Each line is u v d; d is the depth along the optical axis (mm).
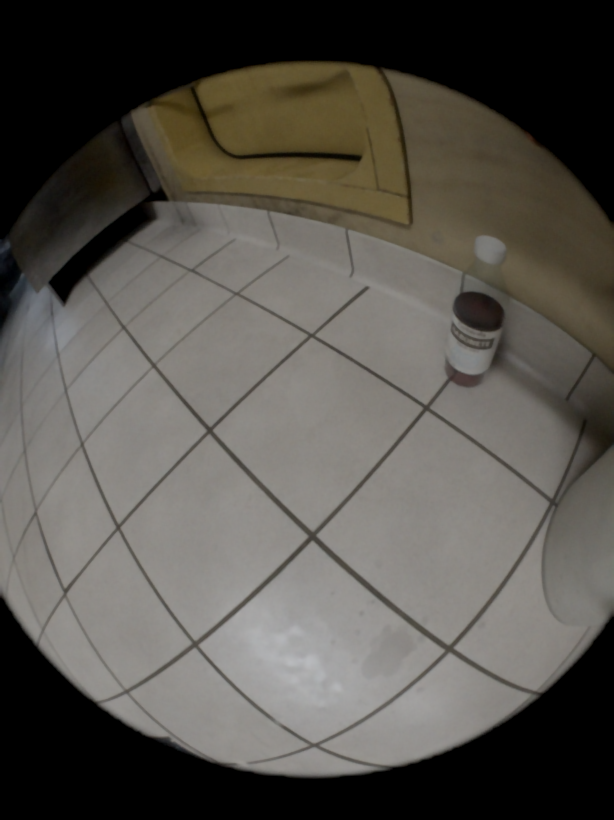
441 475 370
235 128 531
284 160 536
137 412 521
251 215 638
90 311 786
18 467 553
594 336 269
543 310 322
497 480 349
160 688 281
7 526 474
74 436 538
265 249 687
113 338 664
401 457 391
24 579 392
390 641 288
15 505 497
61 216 642
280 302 575
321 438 426
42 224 582
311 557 355
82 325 757
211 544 384
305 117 411
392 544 344
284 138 500
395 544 343
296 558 358
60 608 356
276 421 452
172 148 553
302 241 600
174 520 410
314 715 250
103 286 851
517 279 324
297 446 428
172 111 424
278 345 522
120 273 857
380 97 202
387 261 483
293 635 312
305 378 478
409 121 229
